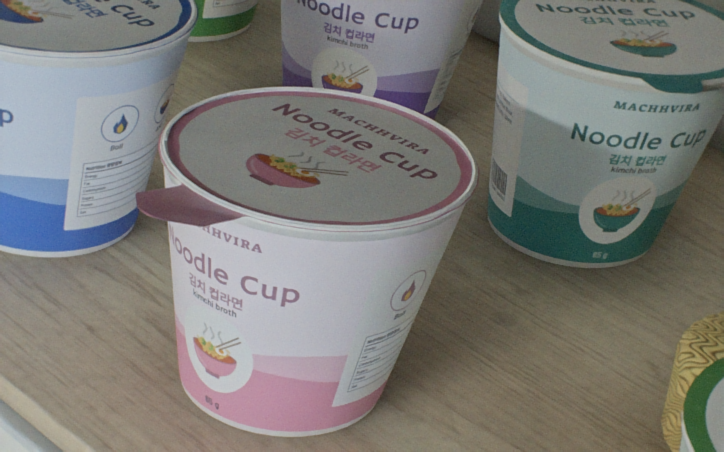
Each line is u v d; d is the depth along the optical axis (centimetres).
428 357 58.4
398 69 69.2
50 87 55.1
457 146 52.0
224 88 75.2
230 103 52.7
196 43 79.1
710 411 40.8
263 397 52.0
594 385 58.2
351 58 68.8
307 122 52.2
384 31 67.6
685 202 71.1
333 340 50.1
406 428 54.6
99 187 59.1
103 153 58.0
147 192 46.6
